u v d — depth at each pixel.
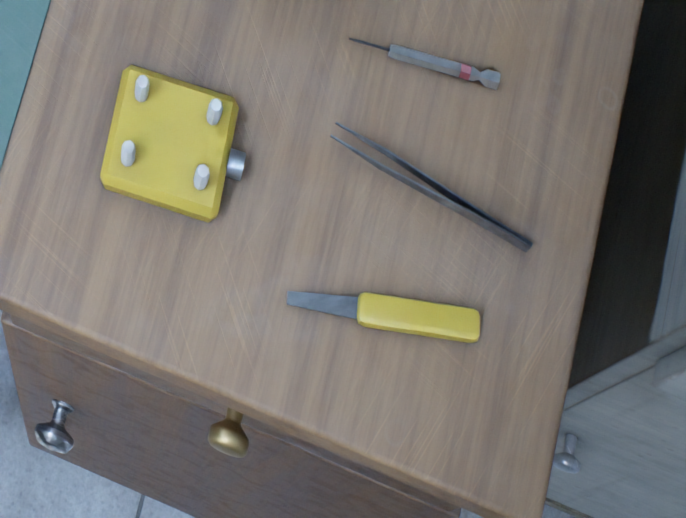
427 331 0.743
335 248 0.761
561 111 0.778
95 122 0.776
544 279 0.757
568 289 0.756
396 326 0.744
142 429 1.074
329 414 0.740
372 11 0.791
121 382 0.935
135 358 0.751
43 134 0.775
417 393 0.743
